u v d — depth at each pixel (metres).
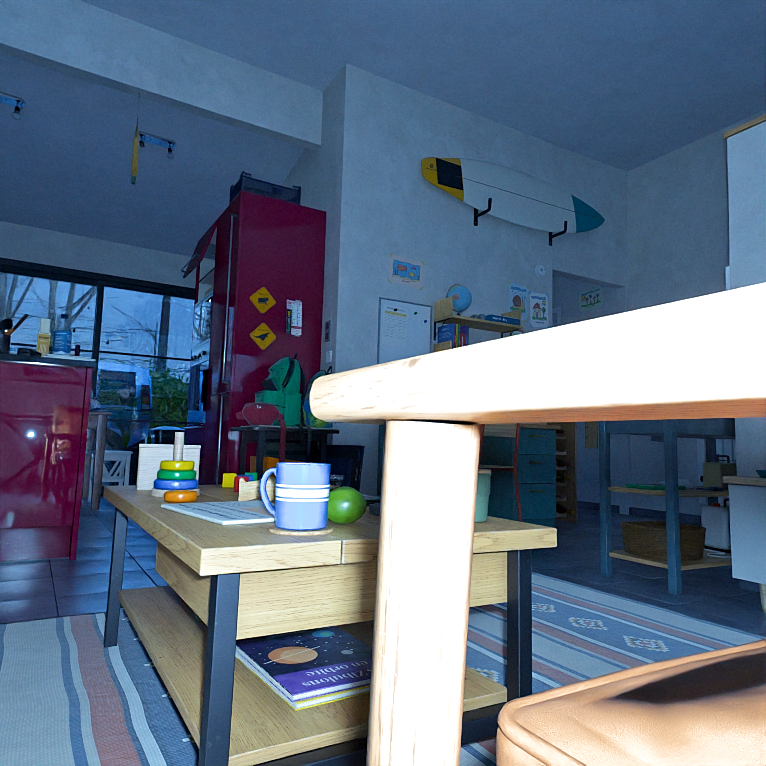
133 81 3.959
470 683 1.035
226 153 4.912
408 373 0.228
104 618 1.836
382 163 4.422
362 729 0.872
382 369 0.248
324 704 0.934
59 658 1.507
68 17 3.796
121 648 1.585
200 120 4.554
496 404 0.188
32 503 2.659
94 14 3.874
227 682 0.752
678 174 5.393
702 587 2.559
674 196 5.407
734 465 2.876
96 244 5.880
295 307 4.216
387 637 0.254
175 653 1.141
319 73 4.458
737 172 2.744
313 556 0.790
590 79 4.449
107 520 4.086
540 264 5.175
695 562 2.519
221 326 4.262
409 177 4.537
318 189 4.605
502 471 4.178
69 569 2.539
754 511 2.175
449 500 0.250
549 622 1.931
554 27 3.924
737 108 4.790
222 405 3.959
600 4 3.724
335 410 0.284
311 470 0.862
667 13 3.792
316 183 4.649
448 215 4.701
